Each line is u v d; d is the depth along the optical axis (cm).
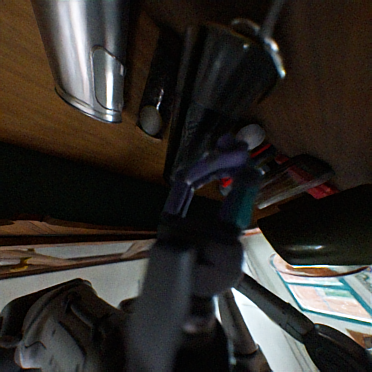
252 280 23.9
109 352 6.2
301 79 6.7
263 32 5.1
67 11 9.1
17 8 13.7
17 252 24.0
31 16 14.2
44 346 8.5
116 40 11.5
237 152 5.1
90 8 9.3
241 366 21.1
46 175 26.9
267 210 58.6
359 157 8.6
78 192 28.6
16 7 13.7
